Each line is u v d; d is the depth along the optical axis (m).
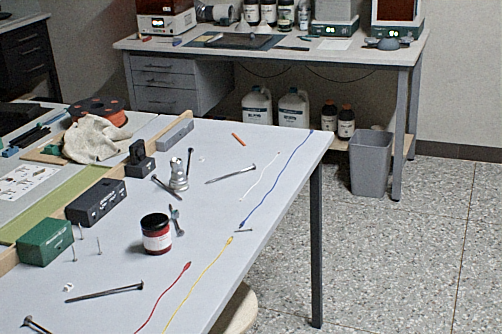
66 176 1.751
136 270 1.314
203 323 1.148
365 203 3.039
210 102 3.369
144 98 3.349
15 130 2.098
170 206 1.542
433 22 3.152
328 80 3.511
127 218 1.516
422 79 3.301
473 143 3.349
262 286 2.482
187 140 1.938
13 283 1.298
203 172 1.725
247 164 1.756
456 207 2.958
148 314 1.180
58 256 1.381
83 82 4.212
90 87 4.208
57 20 4.066
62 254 1.387
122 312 1.190
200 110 3.265
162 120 2.108
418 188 3.148
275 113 3.739
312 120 3.662
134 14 3.817
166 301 1.213
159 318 1.168
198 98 3.229
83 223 1.483
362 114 3.522
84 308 1.209
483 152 3.350
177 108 3.293
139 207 1.563
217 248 1.373
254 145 1.874
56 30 4.105
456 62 3.195
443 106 3.322
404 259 2.597
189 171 1.736
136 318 1.172
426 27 3.176
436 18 3.138
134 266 1.328
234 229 1.441
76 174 1.736
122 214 1.536
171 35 3.285
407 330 2.207
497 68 3.132
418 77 3.212
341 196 3.117
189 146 1.895
